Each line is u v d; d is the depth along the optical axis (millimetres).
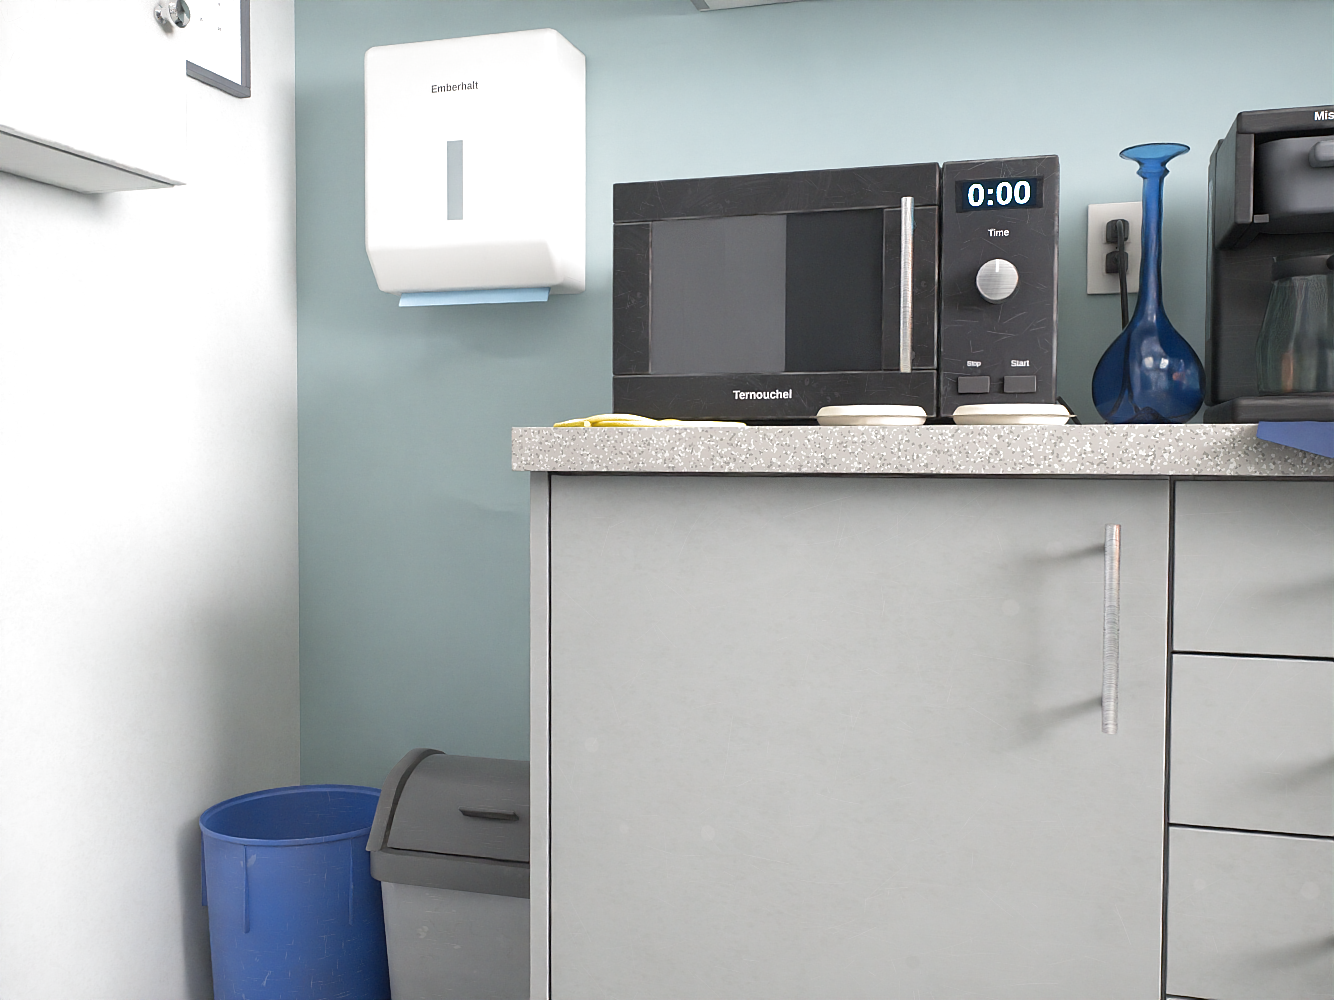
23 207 1412
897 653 1083
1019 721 1054
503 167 1670
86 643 1514
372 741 1909
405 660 1887
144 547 1608
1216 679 1007
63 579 1477
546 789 1186
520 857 1481
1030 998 1059
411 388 1869
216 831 1708
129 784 1588
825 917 1110
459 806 1514
